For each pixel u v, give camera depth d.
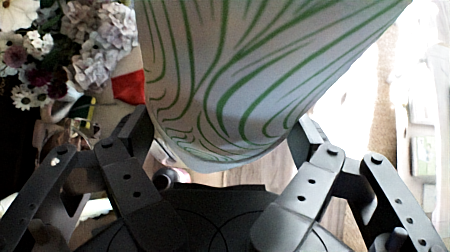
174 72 0.055
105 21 0.416
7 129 0.547
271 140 0.101
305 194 0.075
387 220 0.079
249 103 0.056
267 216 0.064
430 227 0.068
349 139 1.549
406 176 1.390
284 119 0.071
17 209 0.066
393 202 0.079
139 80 0.647
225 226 0.071
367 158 0.101
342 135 1.551
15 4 0.285
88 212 0.334
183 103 0.068
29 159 0.647
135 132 0.115
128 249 0.062
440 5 1.819
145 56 0.065
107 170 0.080
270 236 0.059
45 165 0.086
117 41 0.434
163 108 0.086
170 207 0.065
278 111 0.062
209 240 0.067
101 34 0.419
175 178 0.434
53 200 0.077
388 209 0.079
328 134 1.548
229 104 0.058
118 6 0.433
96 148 0.098
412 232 0.067
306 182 0.080
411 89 1.444
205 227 0.071
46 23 0.415
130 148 0.111
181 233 0.058
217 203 0.079
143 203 0.069
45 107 0.448
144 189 0.074
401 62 1.659
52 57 0.404
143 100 0.632
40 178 0.080
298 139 0.129
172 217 0.062
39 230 0.062
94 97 0.639
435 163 1.351
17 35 0.344
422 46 1.699
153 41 0.050
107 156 0.094
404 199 0.080
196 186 0.087
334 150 0.103
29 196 0.072
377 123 1.564
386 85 1.616
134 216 0.062
